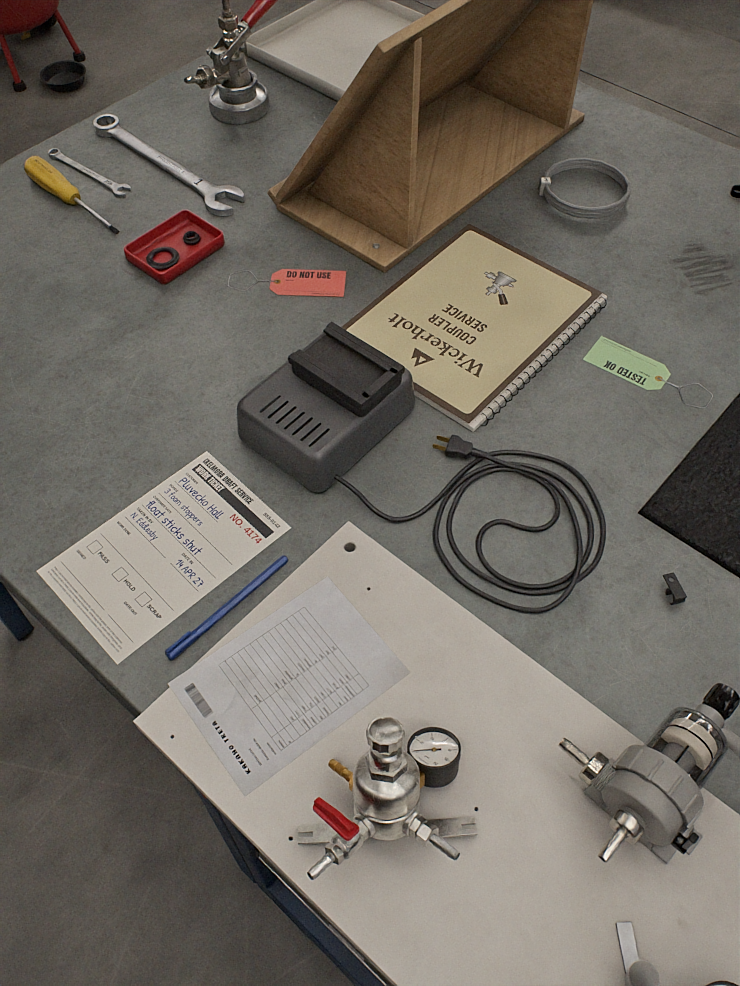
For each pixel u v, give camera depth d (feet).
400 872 2.268
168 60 10.384
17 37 10.720
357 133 3.484
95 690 5.809
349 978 4.759
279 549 2.911
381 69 3.097
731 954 2.153
